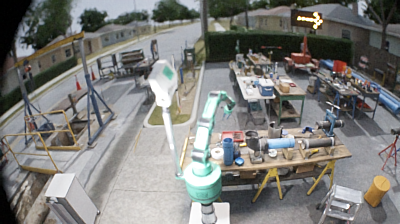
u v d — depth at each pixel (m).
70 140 5.132
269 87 4.074
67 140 5.132
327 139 2.309
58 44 3.474
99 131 4.536
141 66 7.296
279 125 4.574
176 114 5.022
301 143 2.409
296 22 6.889
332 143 2.290
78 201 2.058
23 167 3.198
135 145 4.033
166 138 4.201
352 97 4.575
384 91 5.817
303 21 6.844
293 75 7.878
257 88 4.575
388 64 6.438
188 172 1.789
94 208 2.438
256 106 5.022
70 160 3.605
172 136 1.542
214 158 2.492
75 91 8.164
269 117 4.541
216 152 2.569
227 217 2.234
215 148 2.581
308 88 6.369
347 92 4.259
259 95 4.252
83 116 5.673
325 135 2.751
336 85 4.688
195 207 2.389
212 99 1.776
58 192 1.804
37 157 3.646
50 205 1.691
